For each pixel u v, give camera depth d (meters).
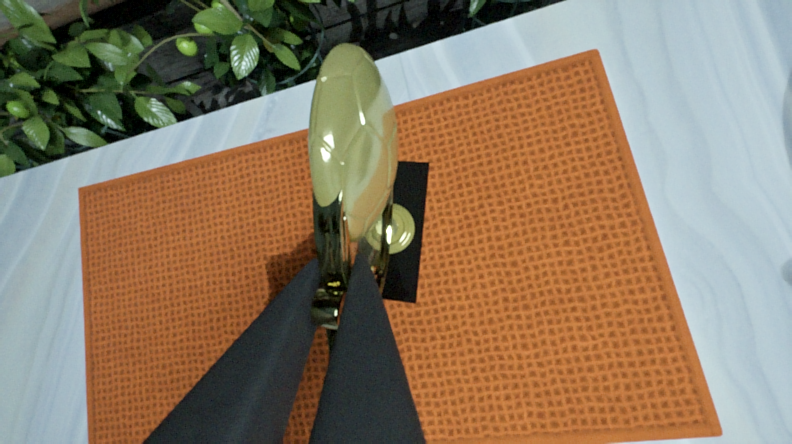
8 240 0.323
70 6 0.547
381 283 0.191
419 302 0.238
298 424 0.245
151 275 0.284
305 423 0.244
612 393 0.209
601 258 0.219
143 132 0.586
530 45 0.246
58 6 0.544
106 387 0.280
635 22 0.234
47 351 0.299
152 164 0.300
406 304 0.240
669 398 0.203
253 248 0.269
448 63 0.257
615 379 0.210
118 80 0.424
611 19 0.237
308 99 0.277
